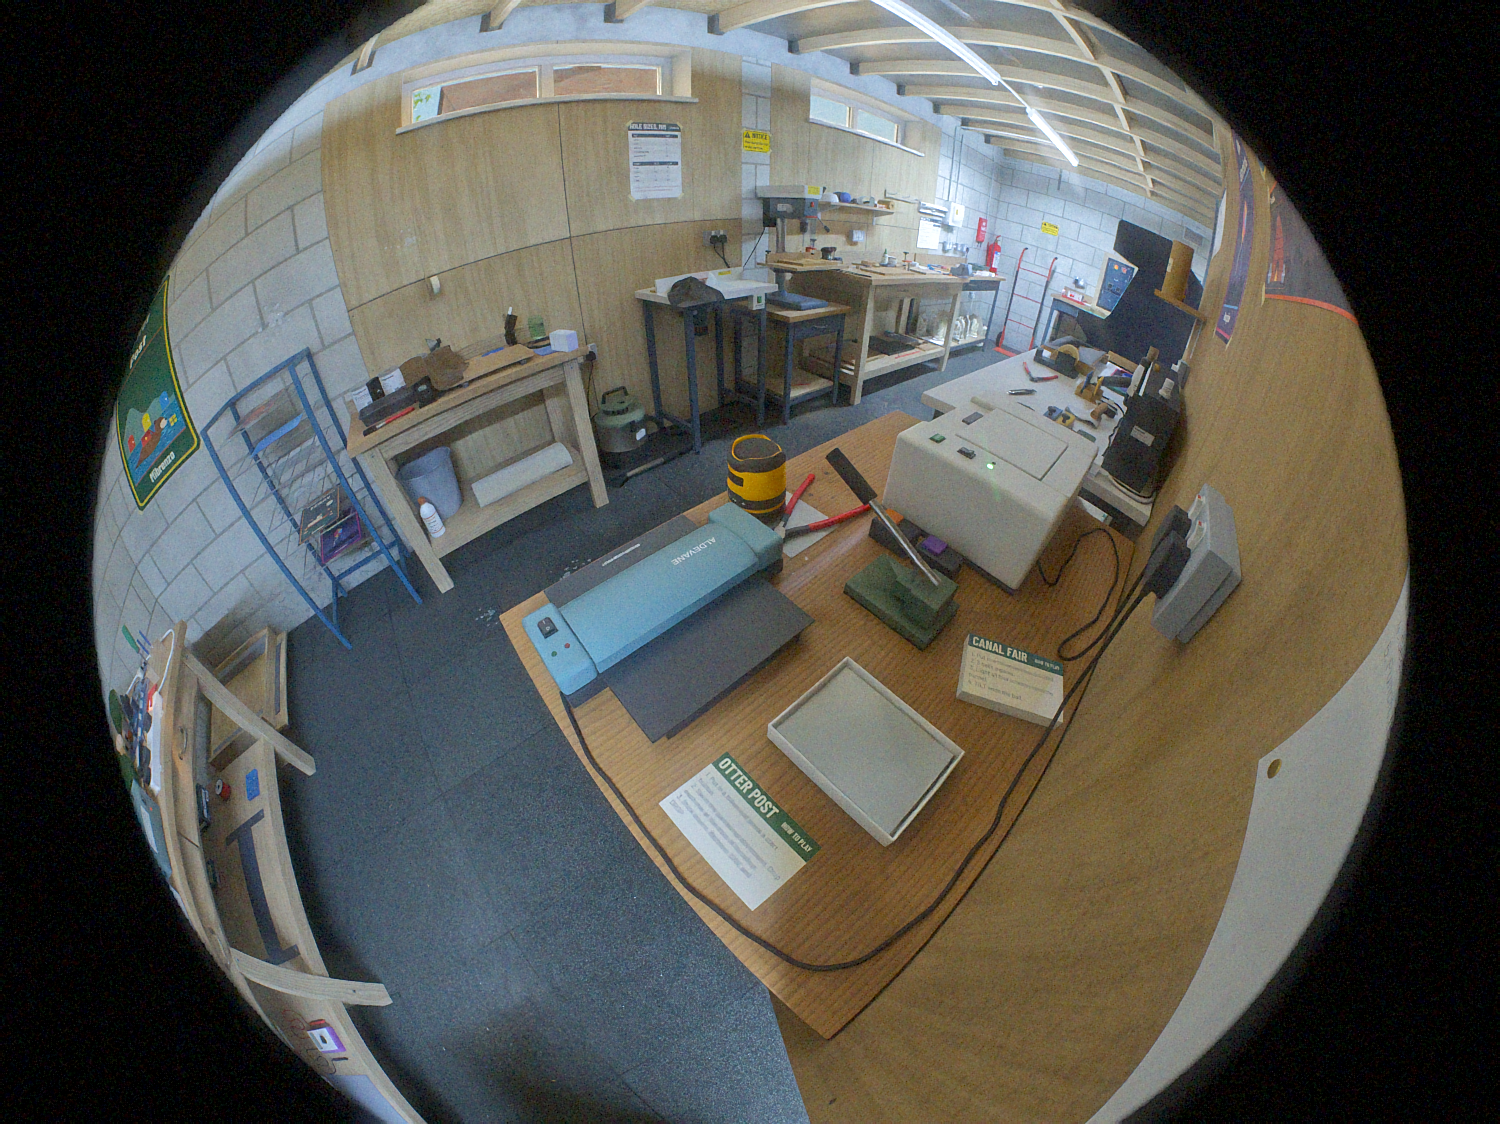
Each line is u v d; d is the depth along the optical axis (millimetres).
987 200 3331
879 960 293
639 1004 765
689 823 389
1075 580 613
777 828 386
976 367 3744
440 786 1130
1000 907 249
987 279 3295
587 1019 717
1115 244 1732
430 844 993
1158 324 1813
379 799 1057
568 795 1163
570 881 986
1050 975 128
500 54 732
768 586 563
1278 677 107
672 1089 593
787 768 430
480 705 1349
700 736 455
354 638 1505
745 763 434
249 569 1205
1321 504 101
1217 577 207
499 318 1597
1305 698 78
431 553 1569
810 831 384
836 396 2854
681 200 1772
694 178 1722
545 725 1317
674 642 503
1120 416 1026
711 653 493
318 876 803
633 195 1608
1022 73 996
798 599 587
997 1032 118
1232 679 154
